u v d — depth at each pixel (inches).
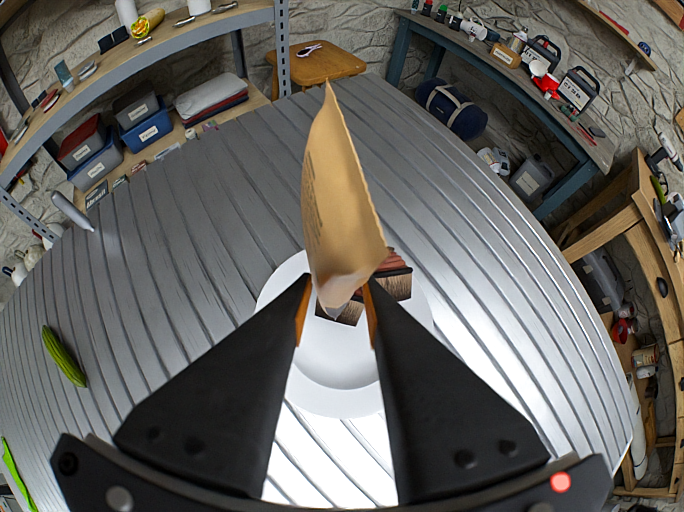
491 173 19.62
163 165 17.58
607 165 24.20
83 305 12.07
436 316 14.43
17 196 17.35
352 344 13.27
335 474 10.54
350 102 21.30
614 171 32.21
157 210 15.95
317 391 11.19
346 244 3.54
